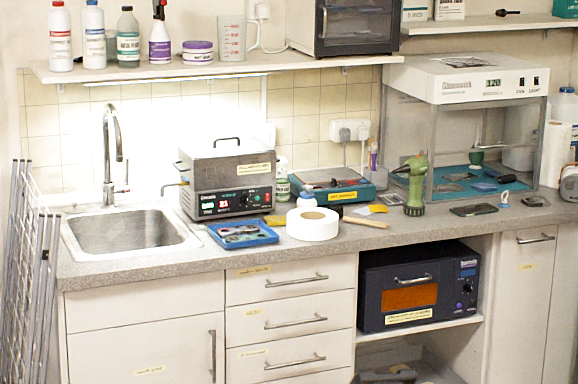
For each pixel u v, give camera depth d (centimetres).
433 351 362.2
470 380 339.5
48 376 301.3
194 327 283.4
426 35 350.7
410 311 314.7
